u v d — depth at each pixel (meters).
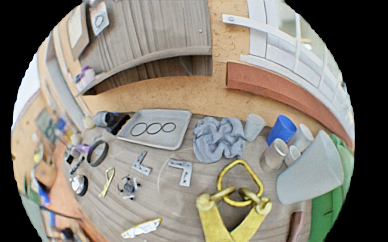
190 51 0.115
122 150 0.288
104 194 0.189
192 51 0.115
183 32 0.140
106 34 0.122
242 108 0.285
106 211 0.161
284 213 0.105
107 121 0.388
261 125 0.291
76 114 0.971
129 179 0.211
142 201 0.185
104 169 0.245
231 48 0.155
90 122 0.400
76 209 0.693
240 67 0.179
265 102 0.232
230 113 0.317
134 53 0.201
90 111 0.563
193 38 0.150
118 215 0.159
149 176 0.225
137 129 0.340
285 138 0.168
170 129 0.317
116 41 0.157
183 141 0.283
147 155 0.265
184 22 0.115
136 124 0.354
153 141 0.292
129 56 0.209
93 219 0.138
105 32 0.113
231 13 0.068
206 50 0.108
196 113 0.365
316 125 0.145
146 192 0.199
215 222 0.119
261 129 0.279
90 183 0.212
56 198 0.662
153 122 0.353
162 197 0.190
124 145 0.301
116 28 0.113
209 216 0.130
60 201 0.664
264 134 0.264
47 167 0.775
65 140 2.165
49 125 2.219
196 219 0.154
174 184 0.207
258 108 0.259
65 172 0.238
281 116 0.188
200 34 0.137
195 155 0.250
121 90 0.353
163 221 0.155
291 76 0.121
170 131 0.306
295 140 0.170
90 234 0.498
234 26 0.099
